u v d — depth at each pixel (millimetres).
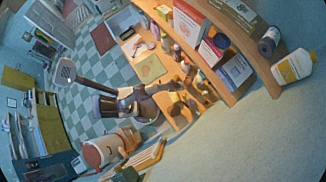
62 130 1836
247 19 222
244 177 114
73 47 2472
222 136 330
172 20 588
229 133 310
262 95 320
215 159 238
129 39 1216
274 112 187
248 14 226
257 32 256
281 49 234
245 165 139
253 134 203
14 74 855
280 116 154
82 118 2014
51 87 2358
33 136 1098
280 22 199
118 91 976
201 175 210
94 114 694
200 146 383
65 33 2190
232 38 274
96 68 2228
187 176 242
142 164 547
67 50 2559
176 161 387
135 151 1391
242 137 233
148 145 1254
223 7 259
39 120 1263
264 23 262
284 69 170
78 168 934
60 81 365
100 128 1927
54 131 1566
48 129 1420
